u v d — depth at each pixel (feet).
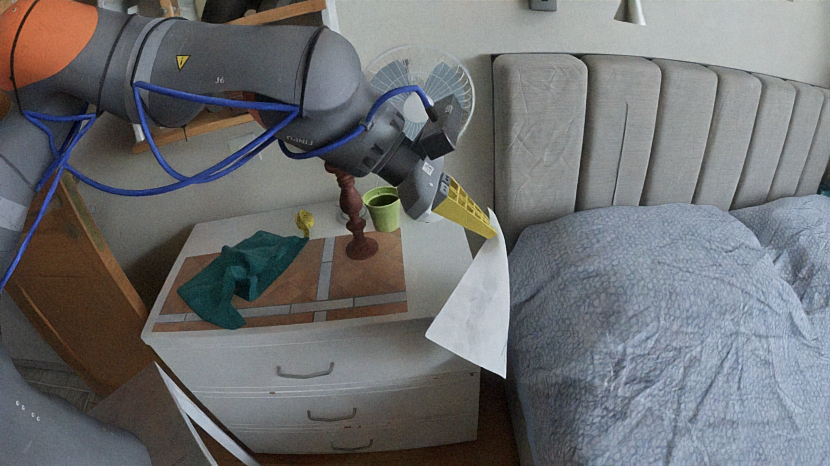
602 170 3.205
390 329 2.475
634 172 3.219
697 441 1.710
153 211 3.462
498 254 1.739
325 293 2.617
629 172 3.220
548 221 3.511
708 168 3.207
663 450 1.719
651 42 2.853
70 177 2.015
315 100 1.179
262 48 1.084
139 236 3.624
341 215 3.294
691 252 2.396
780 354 1.907
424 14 2.687
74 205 2.067
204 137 3.084
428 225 3.121
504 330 1.947
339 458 3.942
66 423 1.101
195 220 3.594
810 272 2.274
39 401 0.962
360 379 2.814
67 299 2.816
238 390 2.854
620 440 1.847
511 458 3.762
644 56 2.864
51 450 0.936
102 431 1.370
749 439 1.595
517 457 3.761
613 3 2.642
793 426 1.501
